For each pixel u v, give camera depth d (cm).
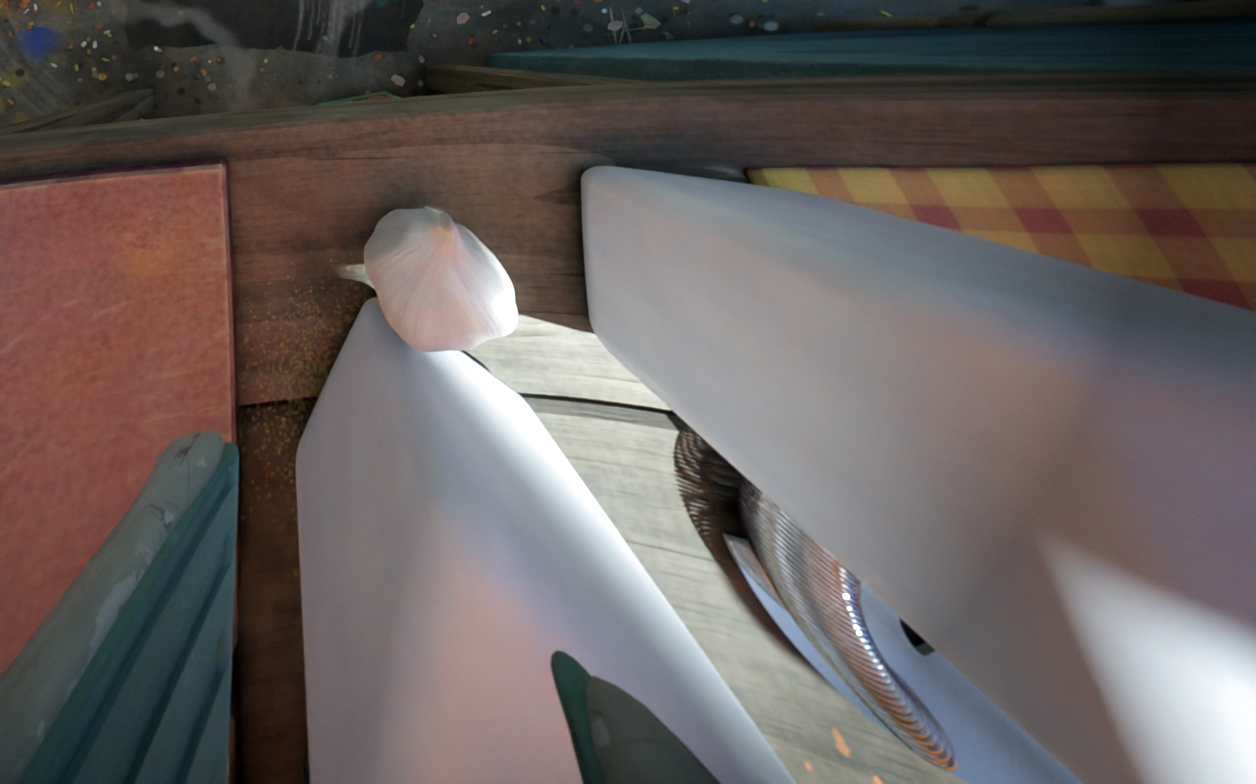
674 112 20.2
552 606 11.5
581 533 13.9
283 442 19.8
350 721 12.5
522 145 20.1
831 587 18.1
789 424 13.9
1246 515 11.2
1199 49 44.7
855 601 18.1
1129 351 11.6
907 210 20.1
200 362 18.2
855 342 12.6
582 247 20.1
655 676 11.9
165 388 18.2
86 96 95.1
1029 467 11.5
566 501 14.7
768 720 20.0
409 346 16.3
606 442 20.0
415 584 11.9
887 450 12.6
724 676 20.0
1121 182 20.2
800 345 13.4
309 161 19.9
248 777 19.7
